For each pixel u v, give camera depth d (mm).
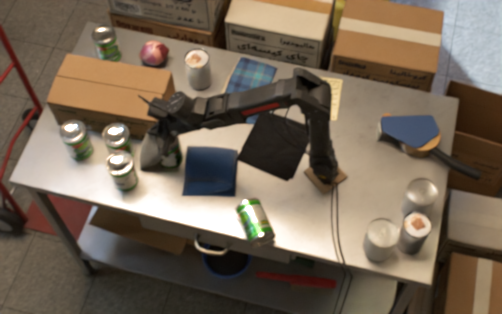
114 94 1947
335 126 2048
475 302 2275
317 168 1849
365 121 2055
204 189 1942
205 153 1949
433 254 1847
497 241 2391
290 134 1855
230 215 1910
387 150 2006
